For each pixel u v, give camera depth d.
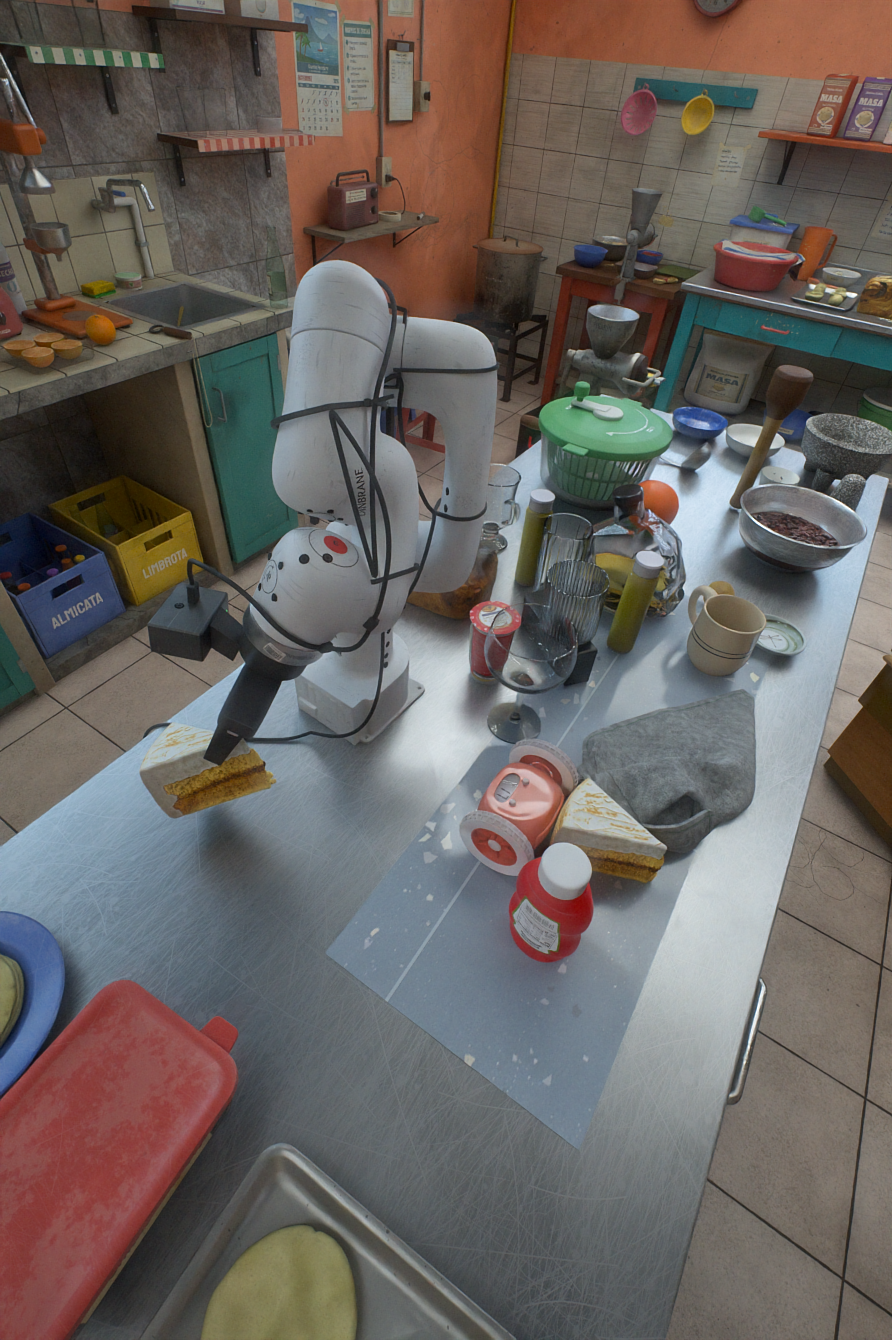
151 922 0.637
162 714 1.967
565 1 3.159
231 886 0.670
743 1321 1.090
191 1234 0.474
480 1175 0.511
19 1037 0.547
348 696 0.776
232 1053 0.560
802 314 2.740
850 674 2.317
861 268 3.103
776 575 1.162
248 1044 0.566
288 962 0.618
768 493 1.225
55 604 1.964
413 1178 0.506
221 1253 0.464
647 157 3.327
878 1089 1.358
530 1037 0.584
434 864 0.703
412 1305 0.454
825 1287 1.128
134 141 2.067
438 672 0.922
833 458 1.342
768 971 1.522
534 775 0.720
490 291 3.633
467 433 0.595
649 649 0.988
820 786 1.936
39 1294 0.397
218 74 2.200
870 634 2.496
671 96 3.121
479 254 3.591
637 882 0.703
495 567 1.009
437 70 3.042
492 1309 0.456
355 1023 0.584
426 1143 0.523
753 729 0.853
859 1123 1.311
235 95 2.280
